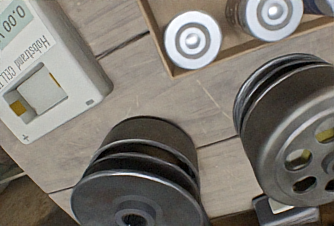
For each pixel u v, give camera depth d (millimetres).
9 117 178
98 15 161
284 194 142
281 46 165
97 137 223
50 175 261
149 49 173
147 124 186
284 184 135
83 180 136
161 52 146
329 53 164
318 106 106
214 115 201
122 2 155
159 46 145
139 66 181
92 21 163
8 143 238
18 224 733
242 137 163
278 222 215
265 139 122
